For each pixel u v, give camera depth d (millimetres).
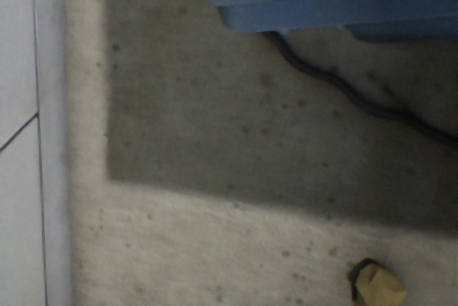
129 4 1374
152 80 1400
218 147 1396
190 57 1366
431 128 1258
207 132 1395
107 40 1406
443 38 84
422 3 83
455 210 1290
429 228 1313
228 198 1418
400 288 1333
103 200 1501
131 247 1511
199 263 1474
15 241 1367
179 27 1357
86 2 1398
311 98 1317
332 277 1396
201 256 1469
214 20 1333
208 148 1403
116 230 1511
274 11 100
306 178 1360
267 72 1329
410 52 1243
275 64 1321
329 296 1408
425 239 1321
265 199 1396
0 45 1252
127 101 1427
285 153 1359
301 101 1324
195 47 1358
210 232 1449
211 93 1372
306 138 1340
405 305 1366
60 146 1466
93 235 1530
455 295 1331
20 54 1310
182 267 1488
